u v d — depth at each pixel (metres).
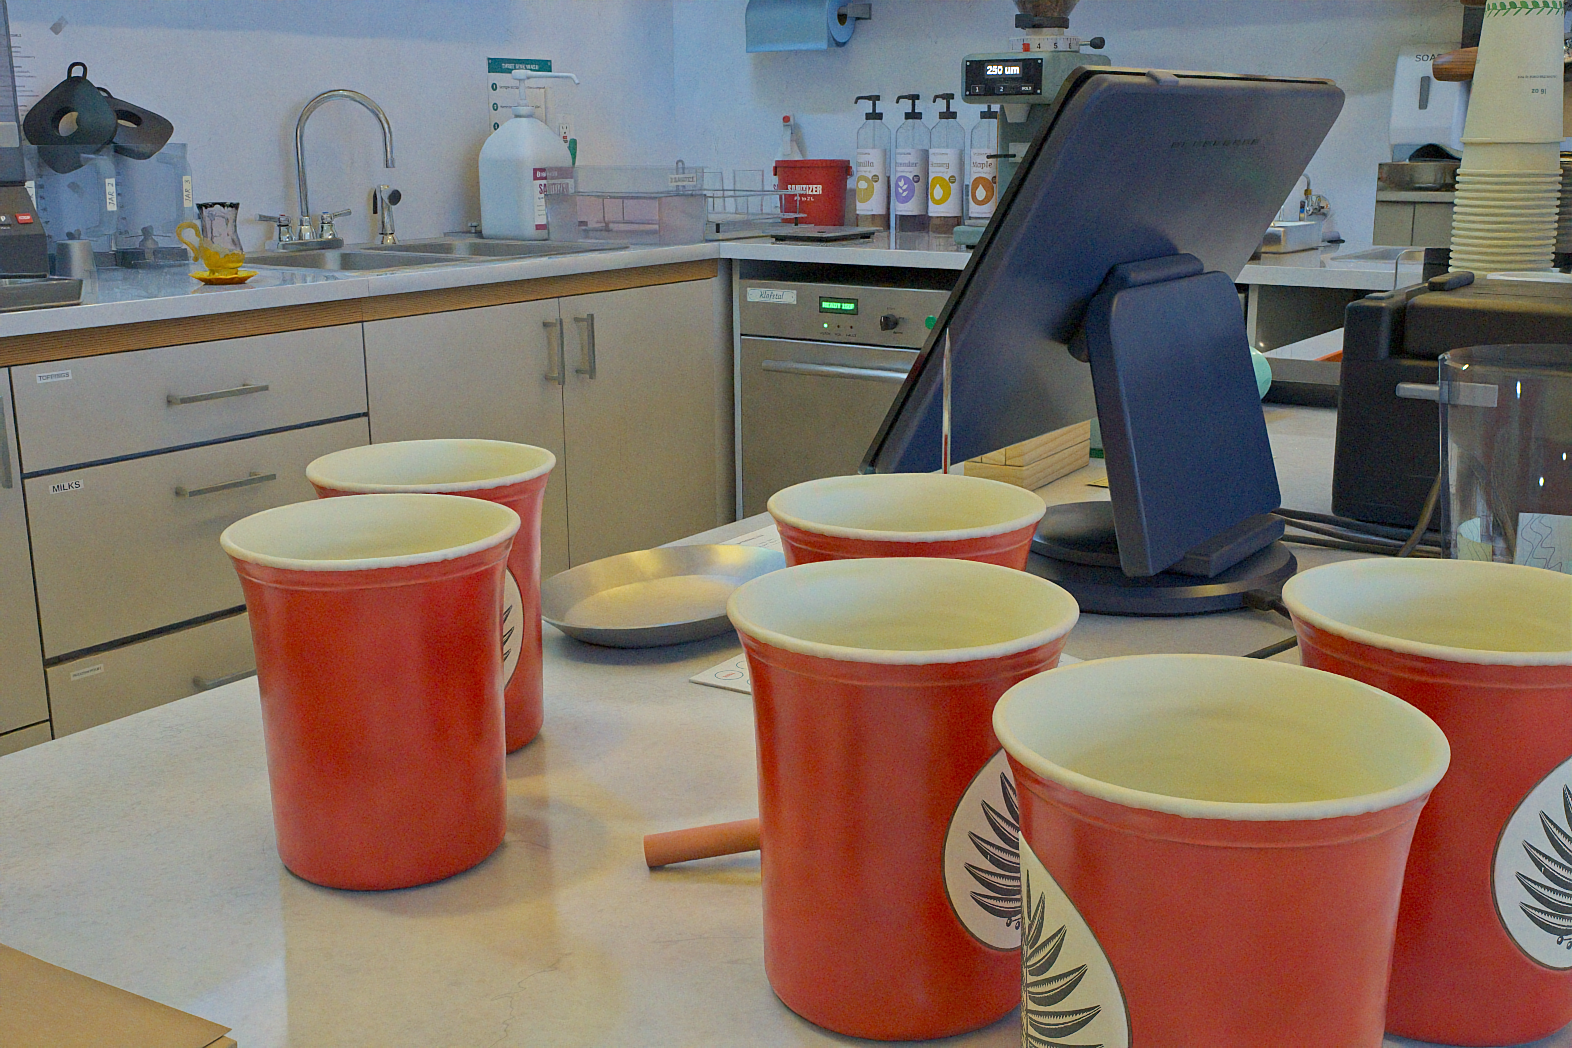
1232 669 0.378
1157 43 3.367
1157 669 0.380
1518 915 0.403
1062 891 0.328
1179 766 0.380
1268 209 0.916
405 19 3.390
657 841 0.519
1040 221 0.688
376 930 0.483
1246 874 0.305
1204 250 0.877
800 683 0.401
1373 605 0.461
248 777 0.598
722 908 0.495
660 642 0.734
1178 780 0.380
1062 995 0.333
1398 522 0.943
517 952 0.470
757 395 3.366
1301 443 1.203
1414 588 0.463
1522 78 1.473
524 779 0.595
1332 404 1.346
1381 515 0.947
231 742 0.633
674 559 0.845
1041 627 0.438
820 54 3.837
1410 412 0.926
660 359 3.245
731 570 0.840
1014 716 0.351
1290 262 2.744
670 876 0.517
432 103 3.477
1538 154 1.485
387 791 0.497
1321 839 0.302
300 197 3.149
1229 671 0.378
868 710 0.395
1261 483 0.871
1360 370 0.938
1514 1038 0.413
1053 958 0.334
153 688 2.408
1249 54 3.264
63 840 0.547
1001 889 0.415
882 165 3.583
